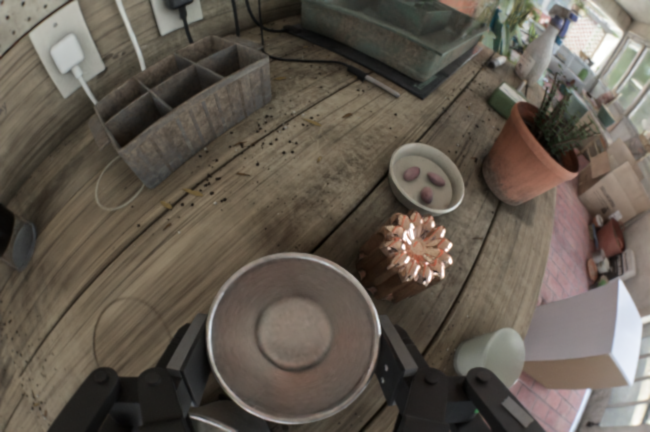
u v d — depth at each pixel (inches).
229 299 3.77
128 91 7.24
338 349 4.75
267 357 5.07
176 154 7.13
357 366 3.53
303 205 7.31
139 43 8.78
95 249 5.92
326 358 5.01
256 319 5.28
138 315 5.25
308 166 8.02
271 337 5.37
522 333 5.62
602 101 68.75
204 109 6.95
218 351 3.28
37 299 4.54
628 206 37.12
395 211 7.46
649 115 31.68
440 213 6.87
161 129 6.06
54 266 5.30
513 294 6.29
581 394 25.02
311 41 12.53
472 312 6.01
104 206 6.67
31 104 5.35
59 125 7.50
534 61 12.87
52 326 4.33
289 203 7.31
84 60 6.61
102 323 4.89
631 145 38.24
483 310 6.04
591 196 51.72
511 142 6.47
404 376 2.64
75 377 3.77
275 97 9.69
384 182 7.96
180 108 6.14
